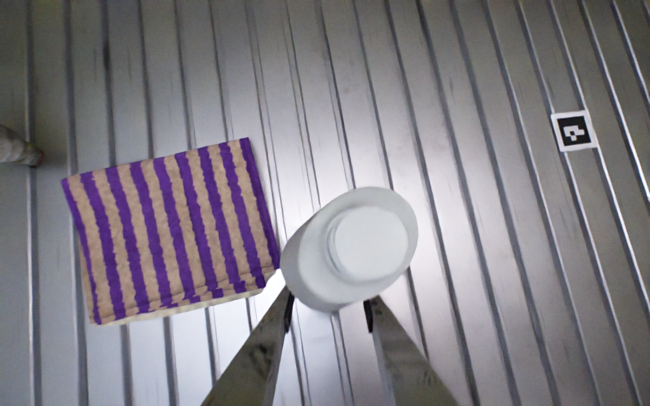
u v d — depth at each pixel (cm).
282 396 33.1
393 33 41.6
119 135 36.9
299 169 37.2
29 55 38.5
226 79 38.7
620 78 41.3
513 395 35.1
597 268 37.3
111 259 32.2
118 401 32.3
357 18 41.2
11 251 34.2
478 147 38.8
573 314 36.3
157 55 38.8
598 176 38.9
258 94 39.2
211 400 10.9
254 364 12.5
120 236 32.6
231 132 38.8
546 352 35.2
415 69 40.1
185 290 32.1
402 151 38.2
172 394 33.2
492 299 36.3
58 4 39.3
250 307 35.5
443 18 41.6
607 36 42.3
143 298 31.7
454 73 40.3
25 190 35.3
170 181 33.8
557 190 38.3
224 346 33.6
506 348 35.1
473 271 36.2
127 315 31.4
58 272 34.1
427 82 39.9
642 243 37.7
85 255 32.0
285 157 37.4
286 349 33.8
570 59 41.5
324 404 33.1
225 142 35.3
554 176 38.6
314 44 40.0
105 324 32.1
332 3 41.2
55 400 32.0
